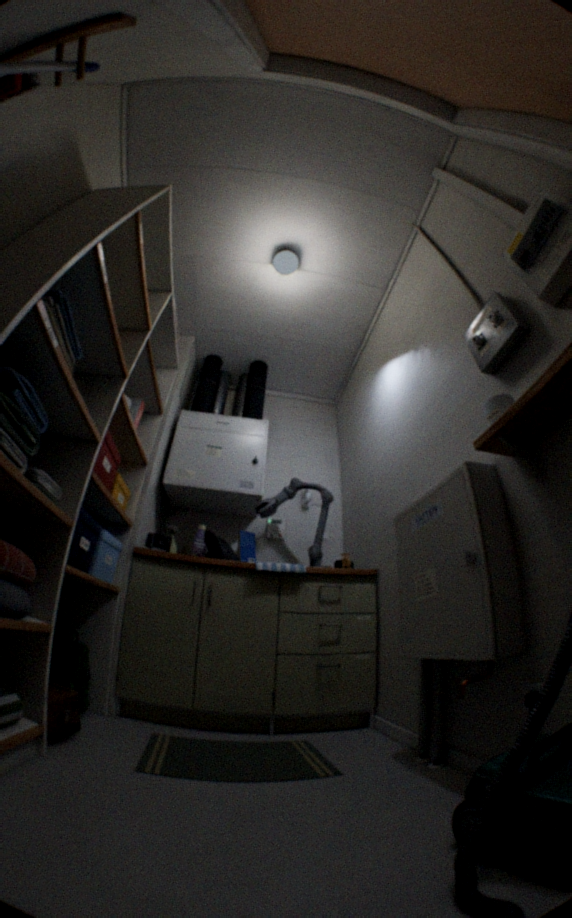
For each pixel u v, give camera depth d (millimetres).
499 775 258
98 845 199
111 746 696
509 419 643
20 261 576
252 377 2390
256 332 2242
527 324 726
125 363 1128
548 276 543
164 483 1780
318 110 903
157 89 745
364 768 717
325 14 173
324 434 2647
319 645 1350
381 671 1288
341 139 1039
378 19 154
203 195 1346
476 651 622
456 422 1104
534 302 684
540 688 466
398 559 1154
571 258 464
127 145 1010
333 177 1239
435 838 265
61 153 641
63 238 656
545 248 529
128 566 1387
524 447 705
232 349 2393
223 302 2014
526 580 653
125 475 1604
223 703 1137
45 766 411
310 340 2285
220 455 1932
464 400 1061
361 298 1929
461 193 961
